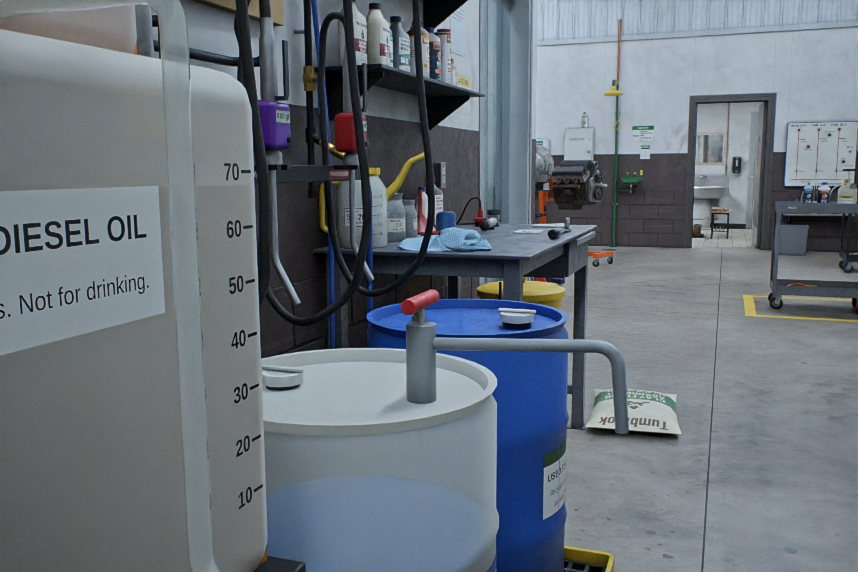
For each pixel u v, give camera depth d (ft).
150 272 2.239
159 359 2.294
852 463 10.260
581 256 10.772
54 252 1.914
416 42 6.273
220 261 2.551
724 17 35.643
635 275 28.220
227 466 2.639
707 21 35.869
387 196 8.450
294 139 7.858
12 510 1.834
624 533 8.348
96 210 2.036
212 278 2.515
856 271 28.843
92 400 2.054
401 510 3.635
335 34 8.570
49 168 1.891
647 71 37.099
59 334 1.940
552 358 5.701
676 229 37.610
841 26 34.059
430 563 3.742
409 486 3.636
